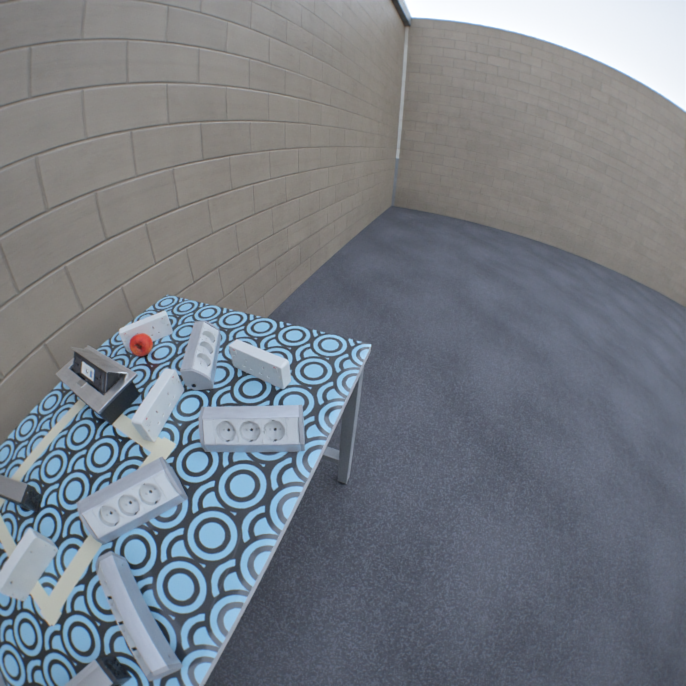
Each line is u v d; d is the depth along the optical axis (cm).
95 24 31.8
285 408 52.8
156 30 53.9
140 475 39.2
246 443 50.2
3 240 44.9
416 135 451.8
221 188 135.5
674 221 299.2
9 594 15.5
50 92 36.1
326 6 130.5
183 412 57.8
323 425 57.8
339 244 335.7
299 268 255.4
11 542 25.2
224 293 167.7
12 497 29.5
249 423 52.3
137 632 20.5
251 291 195.0
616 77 206.4
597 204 380.8
